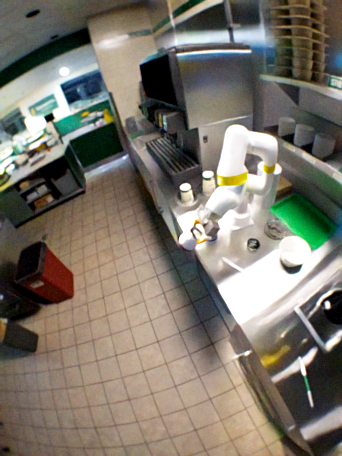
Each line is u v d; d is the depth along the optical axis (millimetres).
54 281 1545
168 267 1883
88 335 1496
